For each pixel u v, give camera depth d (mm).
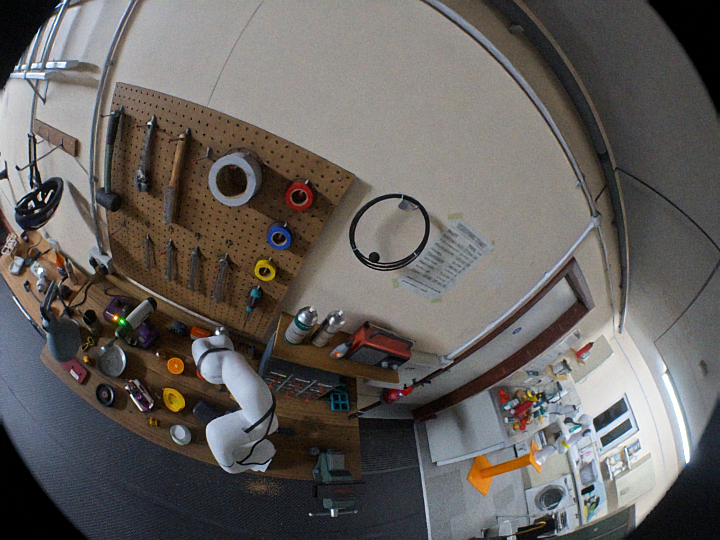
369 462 1431
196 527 401
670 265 303
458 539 818
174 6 170
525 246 662
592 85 264
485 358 1409
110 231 506
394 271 699
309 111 418
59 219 433
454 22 279
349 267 681
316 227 571
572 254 701
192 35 250
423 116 431
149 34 198
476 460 1785
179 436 419
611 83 187
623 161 372
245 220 541
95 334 460
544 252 684
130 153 377
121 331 448
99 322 483
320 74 369
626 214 559
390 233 616
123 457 474
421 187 537
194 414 558
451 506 1200
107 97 261
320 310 795
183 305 736
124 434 605
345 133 453
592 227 586
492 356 1407
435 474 1515
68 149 278
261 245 589
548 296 1029
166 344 690
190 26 231
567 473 1089
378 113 428
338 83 384
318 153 478
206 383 692
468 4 239
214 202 502
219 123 387
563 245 668
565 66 243
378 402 1468
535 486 1350
